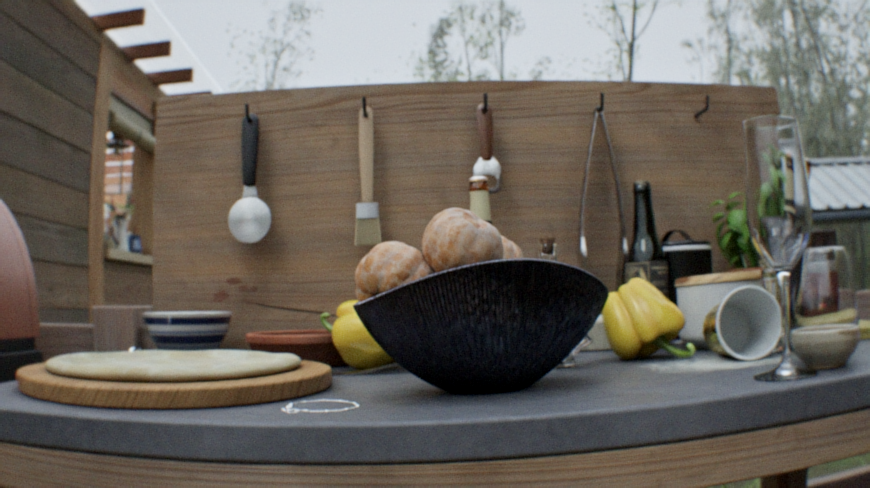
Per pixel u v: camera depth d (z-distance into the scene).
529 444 0.454
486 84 1.076
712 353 0.768
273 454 0.448
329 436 0.451
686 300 0.830
